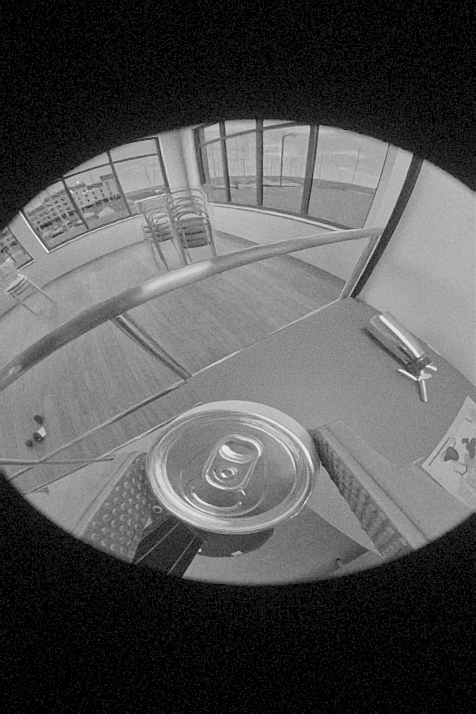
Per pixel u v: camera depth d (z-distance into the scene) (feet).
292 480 0.164
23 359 0.643
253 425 0.200
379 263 1.402
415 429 1.082
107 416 3.471
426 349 1.496
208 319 5.085
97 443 3.081
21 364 0.640
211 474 0.169
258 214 6.571
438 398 1.208
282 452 0.182
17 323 5.547
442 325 1.282
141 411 3.591
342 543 1.884
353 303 1.836
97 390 3.828
